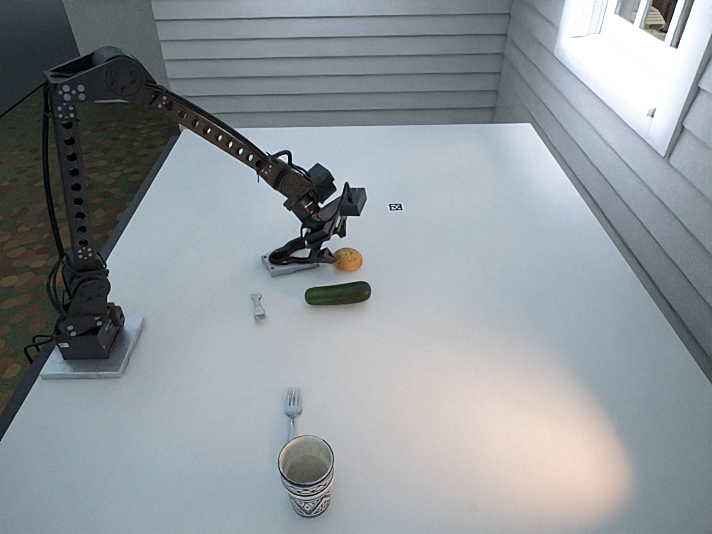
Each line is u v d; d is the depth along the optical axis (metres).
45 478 0.852
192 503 0.816
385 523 0.788
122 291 1.221
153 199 1.549
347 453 0.881
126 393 0.987
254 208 1.502
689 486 0.827
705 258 1.249
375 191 1.569
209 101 2.945
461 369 1.022
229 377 1.014
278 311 1.160
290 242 1.316
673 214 1.372
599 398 0.963
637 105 1.462
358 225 1.425
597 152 1.772
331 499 0.819
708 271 1.237
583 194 1.891
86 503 0.818
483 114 3.017
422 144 1.819
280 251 1.289
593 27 1.922
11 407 0.968
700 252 1.267
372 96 2.944
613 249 1.324
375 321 1.131
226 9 2.650
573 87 1.952
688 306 1.310
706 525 0.778
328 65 2.832
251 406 0.960
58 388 0.998
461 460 0.868
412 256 1.312
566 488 0.827
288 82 2.886
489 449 0.884
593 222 1.422
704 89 1.228
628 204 1.575
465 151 1.772
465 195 1.543
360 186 1.594
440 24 2.712
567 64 1.959
